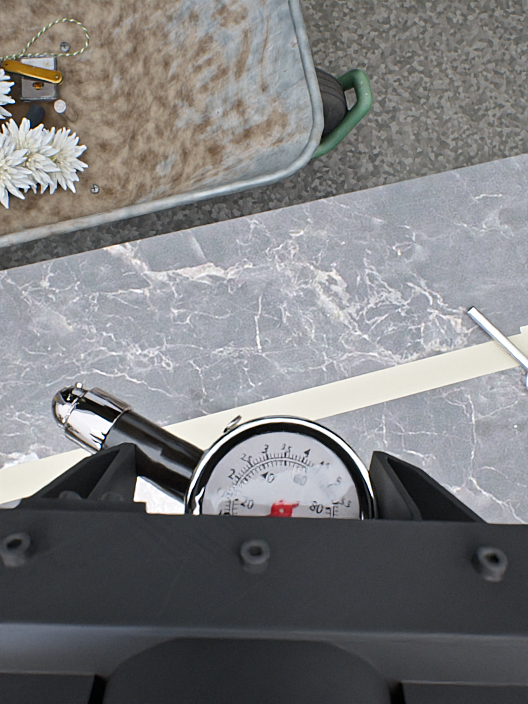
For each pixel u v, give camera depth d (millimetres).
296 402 497
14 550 81
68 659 96
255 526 90
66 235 1298
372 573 83
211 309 497
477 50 1395
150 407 488
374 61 1375
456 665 97
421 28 1388
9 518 89
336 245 508
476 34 1398
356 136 1361
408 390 505
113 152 965
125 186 960
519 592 81
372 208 513
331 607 78
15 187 877
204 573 82
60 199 956
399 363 506
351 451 150
